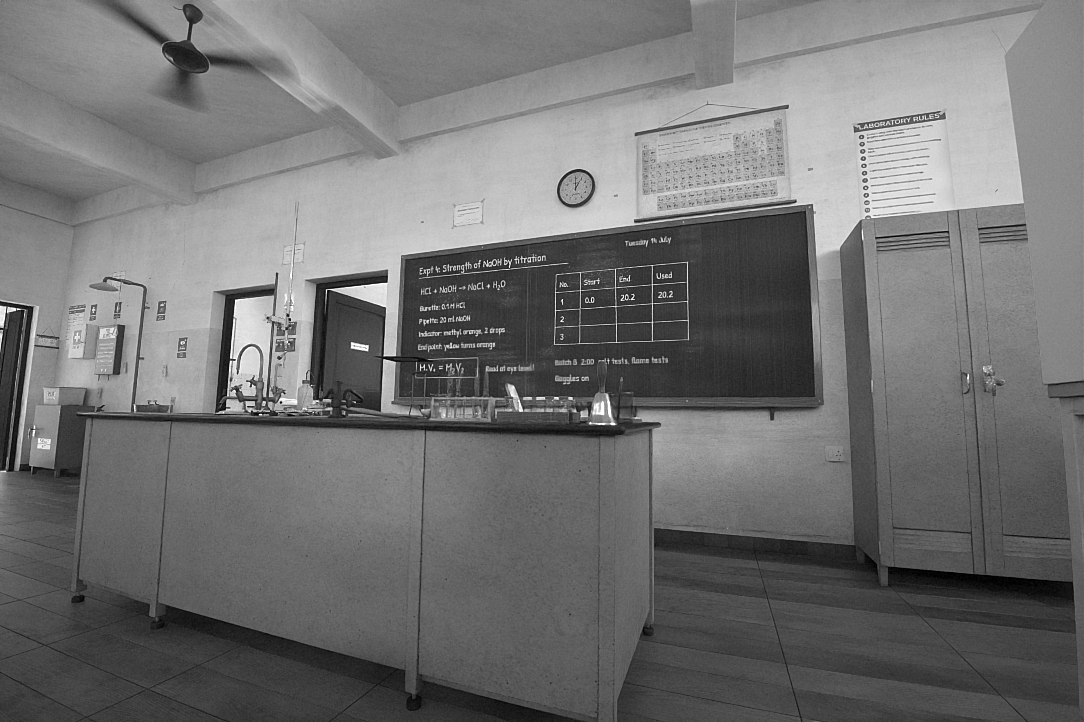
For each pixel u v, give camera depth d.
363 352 5.030
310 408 1.794
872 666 1.501
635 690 1.375
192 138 4.637
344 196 4.357
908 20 2.788
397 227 4.092
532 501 1.206
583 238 3.447
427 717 1.233
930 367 2.241
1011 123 2.595
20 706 1.191
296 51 3.112
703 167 3.188
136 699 1.256
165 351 5.080
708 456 3.000
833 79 2.961
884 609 1.958
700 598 2.089
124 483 1.819
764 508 2.853
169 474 1.725
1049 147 0.756
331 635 1.386
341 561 1.400
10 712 1.163
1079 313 0.706
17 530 2.904
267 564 1.505
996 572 2.066
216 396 4.908
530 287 3.558
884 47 2.872
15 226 5.524
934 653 1.578
